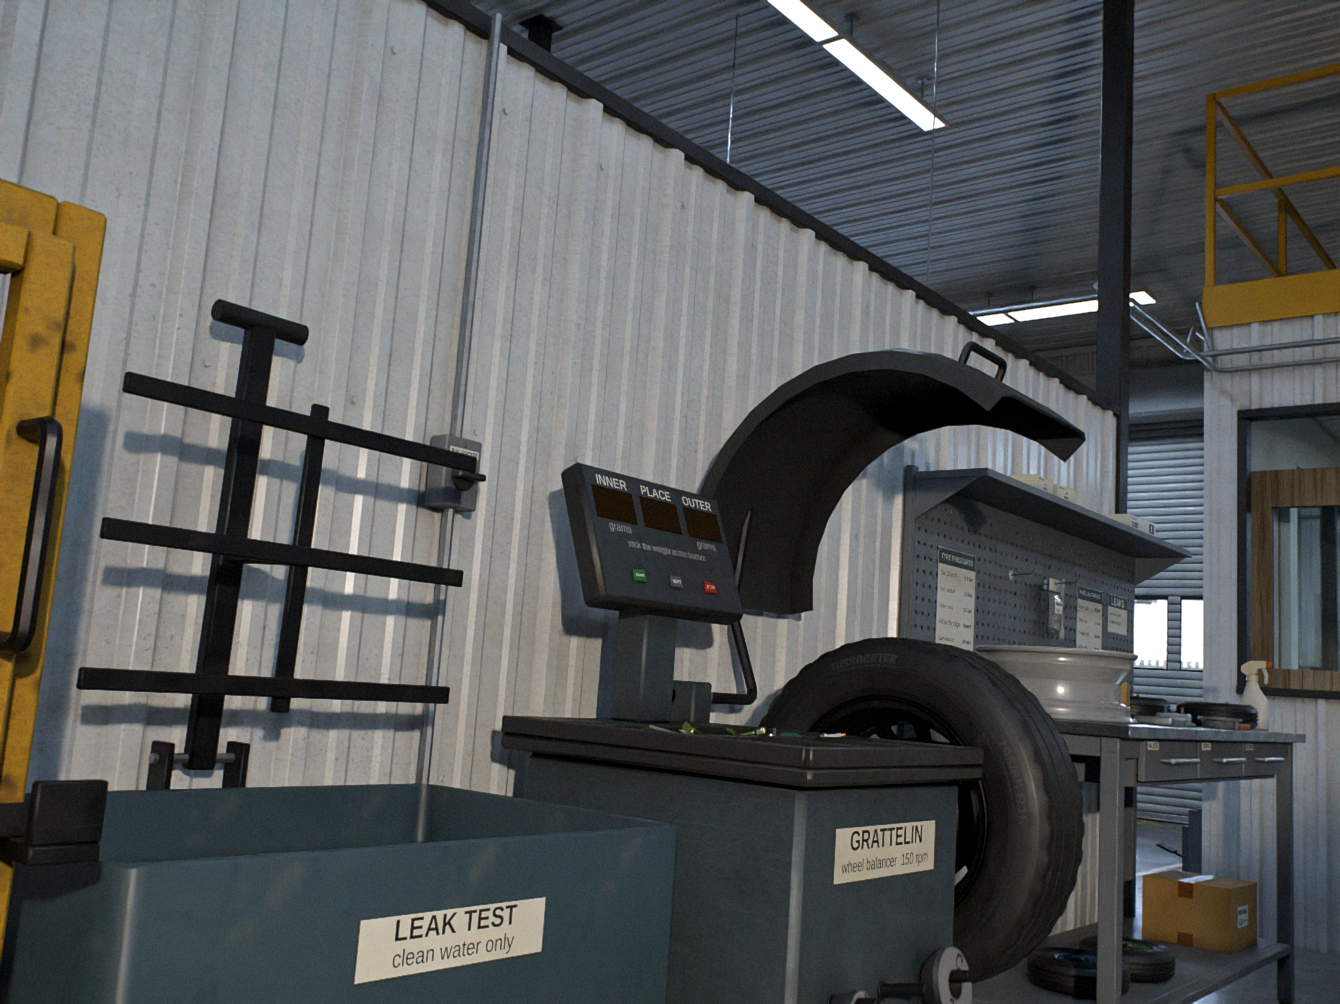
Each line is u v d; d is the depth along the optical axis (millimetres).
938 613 3417
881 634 3281
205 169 1775
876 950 1794
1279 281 5637
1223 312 5773
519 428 2271
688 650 2626
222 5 1807
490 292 2228
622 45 7045
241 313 1714
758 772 1675
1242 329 5731
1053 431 2491
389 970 1241
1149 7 6298
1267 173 6745
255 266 1853
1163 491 11405
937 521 3438
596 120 2441
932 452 3537
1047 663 3101
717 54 7068
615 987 1502
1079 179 8384
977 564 3627
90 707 1636
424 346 2095
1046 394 4228
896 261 10220
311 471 1612
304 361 1916
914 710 2208
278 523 1869
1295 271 9818
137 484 1699
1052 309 10415
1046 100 7339
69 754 1608
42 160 1616
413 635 2061
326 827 1794
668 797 1802
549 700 2275
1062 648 3081
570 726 1906
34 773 1577
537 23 6793
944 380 2221
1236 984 4376
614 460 2473
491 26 2199
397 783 2023
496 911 1356
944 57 6921
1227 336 5768
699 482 2680
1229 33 6461
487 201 2203
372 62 2016
